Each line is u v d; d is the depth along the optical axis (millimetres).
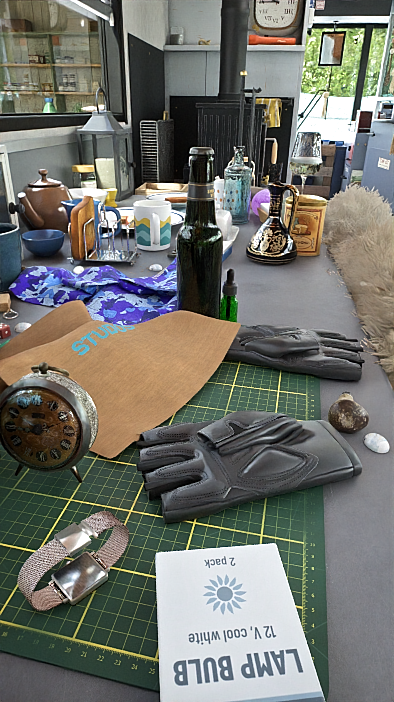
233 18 2057
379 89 3340
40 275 785
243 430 392
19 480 380
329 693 246
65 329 537
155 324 592
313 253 987
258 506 359
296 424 407
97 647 263
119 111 1945
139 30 2064
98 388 469
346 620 282
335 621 282
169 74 2590
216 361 538
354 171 3684
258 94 2572
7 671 254
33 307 714
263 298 762
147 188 2118
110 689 247
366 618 283
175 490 348
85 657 258
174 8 2549
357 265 822
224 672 219
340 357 539
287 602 250
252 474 356
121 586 297
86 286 707
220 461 369
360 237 851
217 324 584
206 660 223
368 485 385
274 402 487
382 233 861
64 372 362
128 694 245
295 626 239
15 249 749
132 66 1986
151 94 2331
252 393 502
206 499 340
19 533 333
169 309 674
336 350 550
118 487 375
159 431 410
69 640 266
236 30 2078
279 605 249
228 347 553
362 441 436
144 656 259
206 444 395
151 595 292
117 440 416
